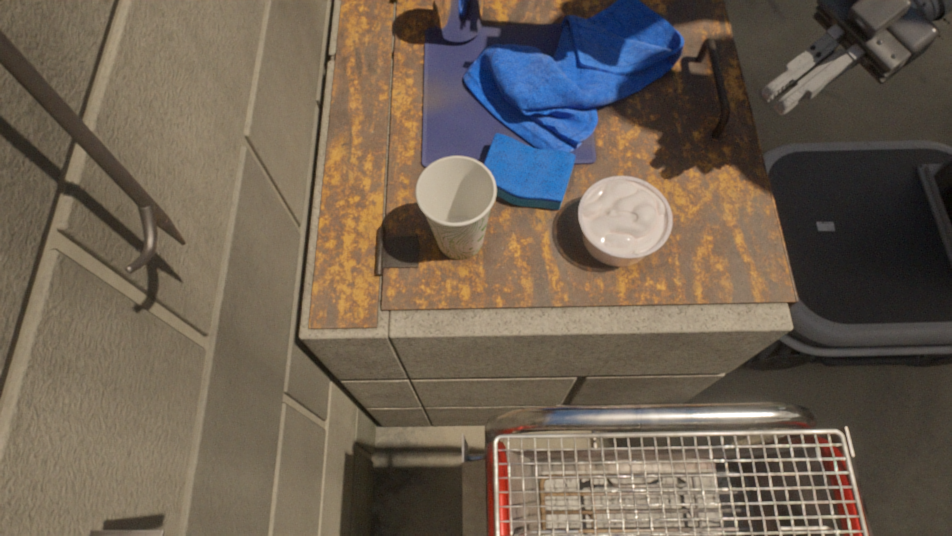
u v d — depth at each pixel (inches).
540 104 28.56
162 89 16.32
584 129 29.52
